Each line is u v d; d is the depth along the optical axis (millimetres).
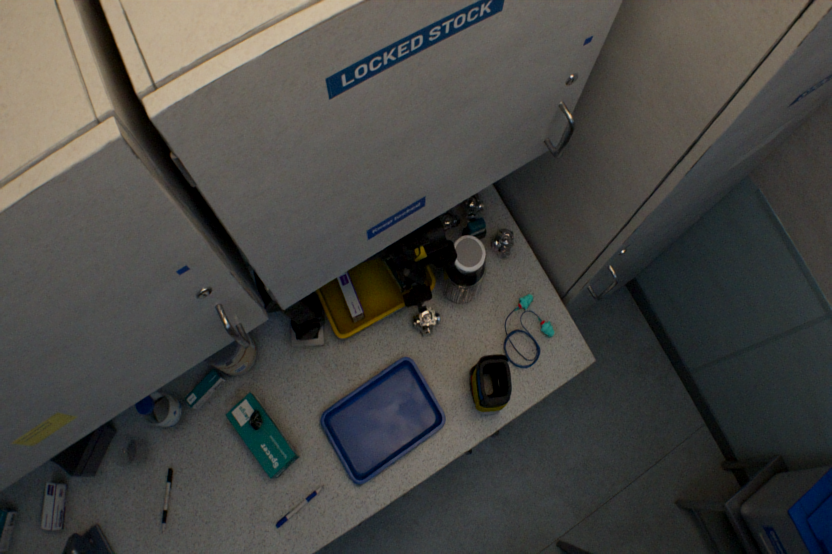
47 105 444
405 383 1490
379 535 2250
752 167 1476
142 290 665
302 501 1403
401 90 642
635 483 2363
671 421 2431
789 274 1609
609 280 1761
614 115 997
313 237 830
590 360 1539
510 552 2269
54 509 1302
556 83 863
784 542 1728
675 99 836
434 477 2315
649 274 2339
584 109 1073
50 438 846
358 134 668
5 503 1341
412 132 740
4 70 449
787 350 1759
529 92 837
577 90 933
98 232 527
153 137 605
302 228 786
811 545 1601
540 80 823
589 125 1084
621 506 2338
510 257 1587
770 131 1075
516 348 1533
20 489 1354
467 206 1560
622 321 2513
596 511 2327
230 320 901
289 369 1479
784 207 1514
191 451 1415
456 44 625
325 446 1443
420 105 694
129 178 494
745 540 1912
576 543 2294
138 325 730
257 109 525
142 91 452
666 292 2282
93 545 1314
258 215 688
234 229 681
